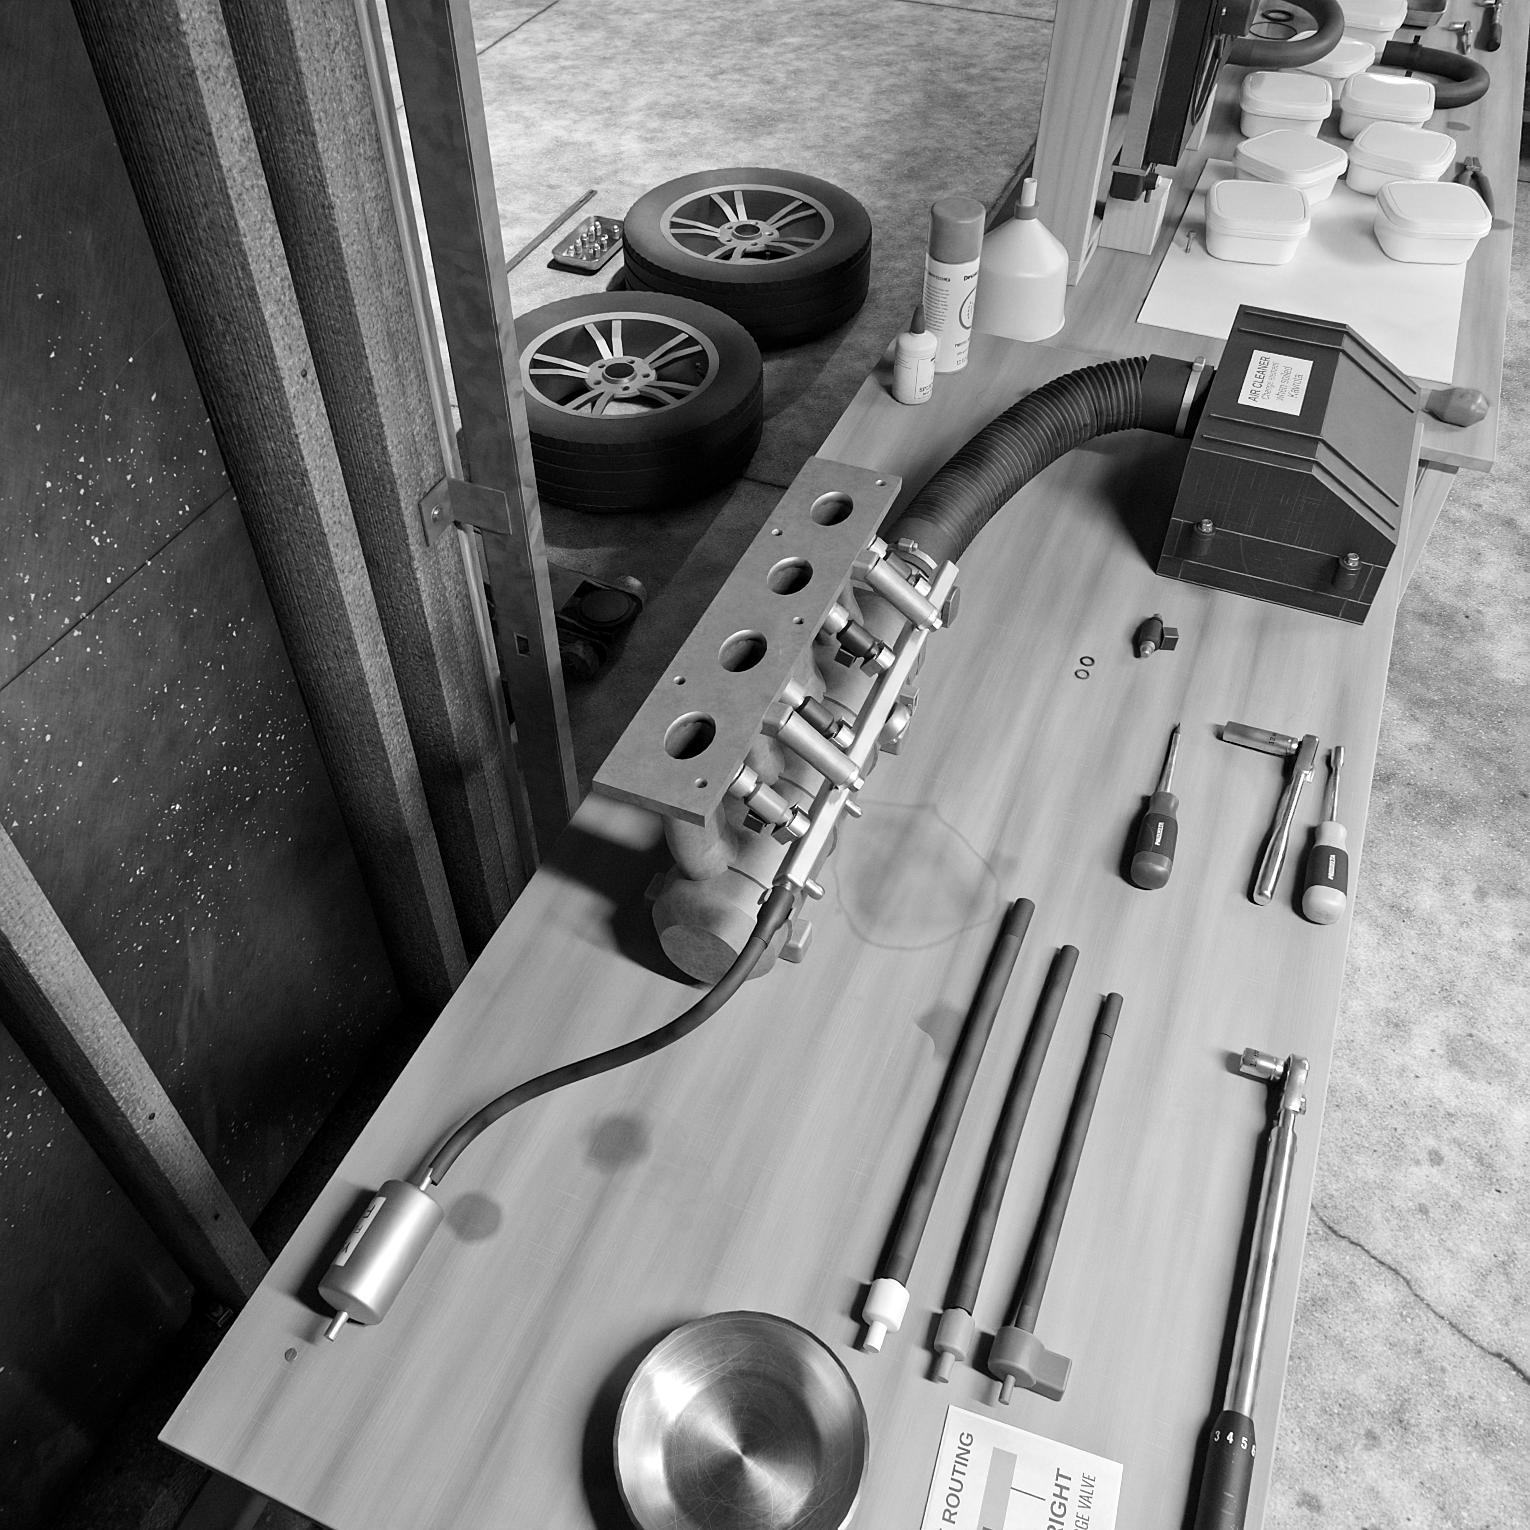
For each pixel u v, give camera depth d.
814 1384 0.865
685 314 3.129
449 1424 0.868
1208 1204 0.968
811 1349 0.867
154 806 1.209
